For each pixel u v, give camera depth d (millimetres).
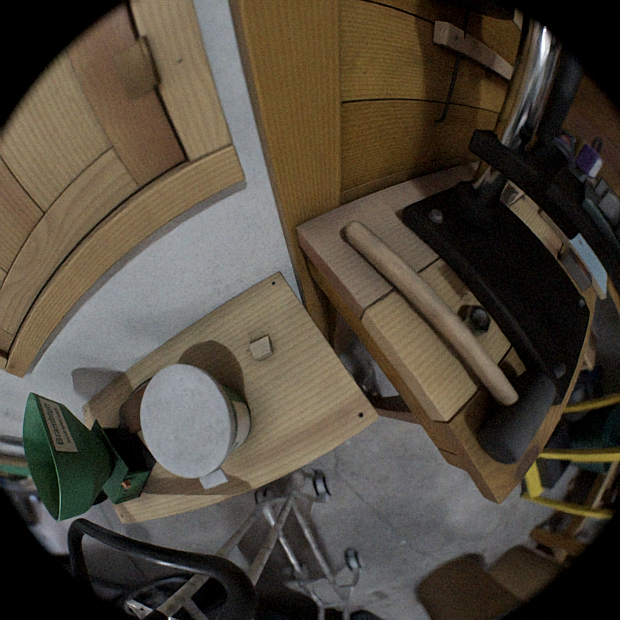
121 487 169
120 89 60
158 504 212
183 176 157
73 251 131
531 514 487
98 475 126
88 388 274
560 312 175
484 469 142
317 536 704
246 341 337
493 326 208
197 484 238
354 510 765
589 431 445
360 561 562
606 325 574
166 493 225
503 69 121
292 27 71
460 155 348
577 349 150
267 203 263
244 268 337
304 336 335
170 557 87
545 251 218
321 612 279
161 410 193
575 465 464
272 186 235
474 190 215
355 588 497
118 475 176
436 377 192
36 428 99
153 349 341
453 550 539
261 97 124
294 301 361
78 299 157
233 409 220
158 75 65
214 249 271
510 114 103
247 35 67
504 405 145
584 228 73
